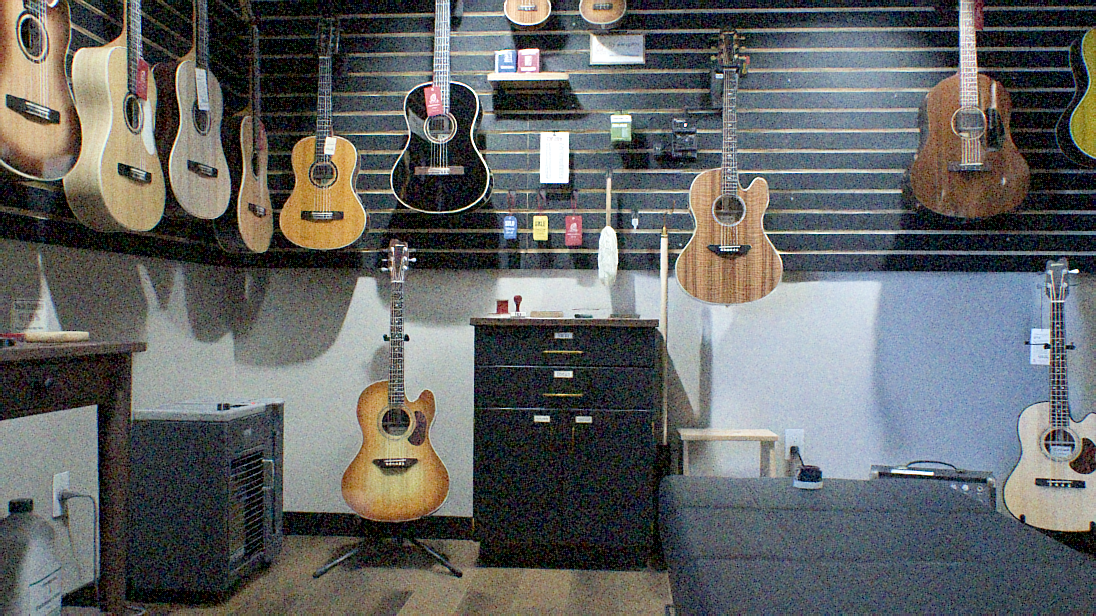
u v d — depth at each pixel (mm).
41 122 2081
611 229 3475
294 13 3641
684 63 3529
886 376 3484
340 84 3625
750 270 3284
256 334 3661
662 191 3545
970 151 3203
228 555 2735
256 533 3022
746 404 3521
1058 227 3425
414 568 3171
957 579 1483
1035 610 1326
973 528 1851
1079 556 1630
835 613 1318
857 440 3490
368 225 3494
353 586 2952
